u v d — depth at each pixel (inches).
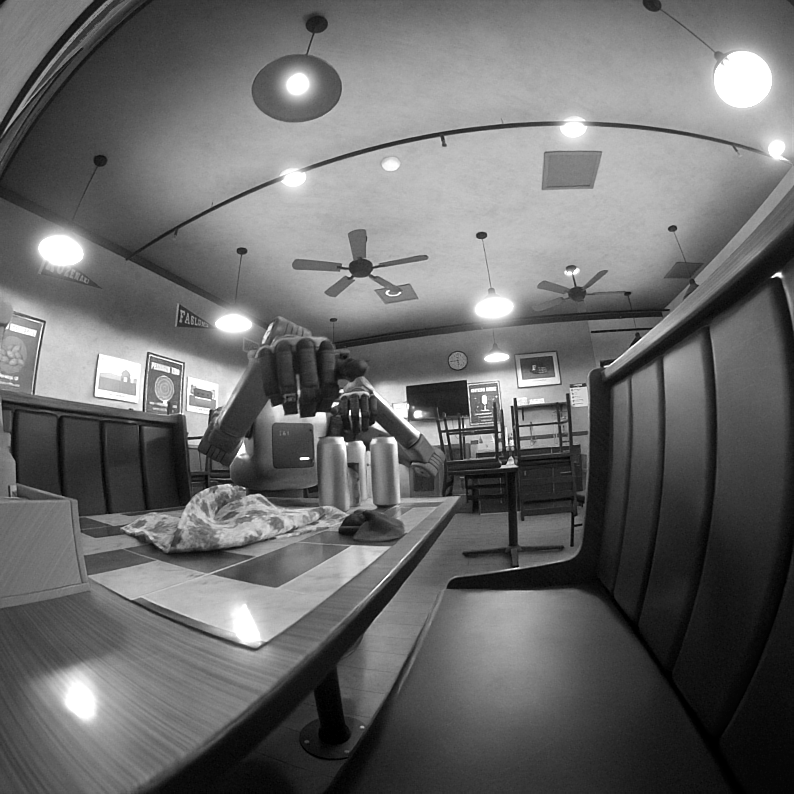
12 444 23.96
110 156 55.32
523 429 203.20
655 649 15.14
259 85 31.46
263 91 32.98
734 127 41.06
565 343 200.85
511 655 20.95
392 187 93.43
